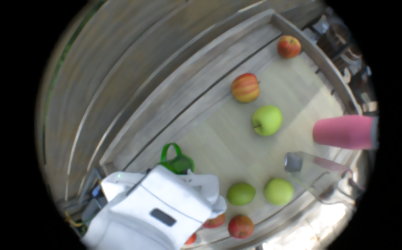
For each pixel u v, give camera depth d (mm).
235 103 306
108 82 230
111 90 256
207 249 306
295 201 258
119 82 258
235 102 306
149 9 148
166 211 79
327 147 243
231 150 304
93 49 136
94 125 289
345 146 135
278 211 272
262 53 294
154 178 82
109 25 123
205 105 324
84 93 190
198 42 328
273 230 258
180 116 337
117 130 410
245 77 239
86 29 92
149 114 342
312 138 257
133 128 336
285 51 241
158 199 79
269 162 283
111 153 343
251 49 301
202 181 183
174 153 336
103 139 383
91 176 349
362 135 88
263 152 287
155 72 336
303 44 244
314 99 258
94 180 552
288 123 275
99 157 436
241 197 236
